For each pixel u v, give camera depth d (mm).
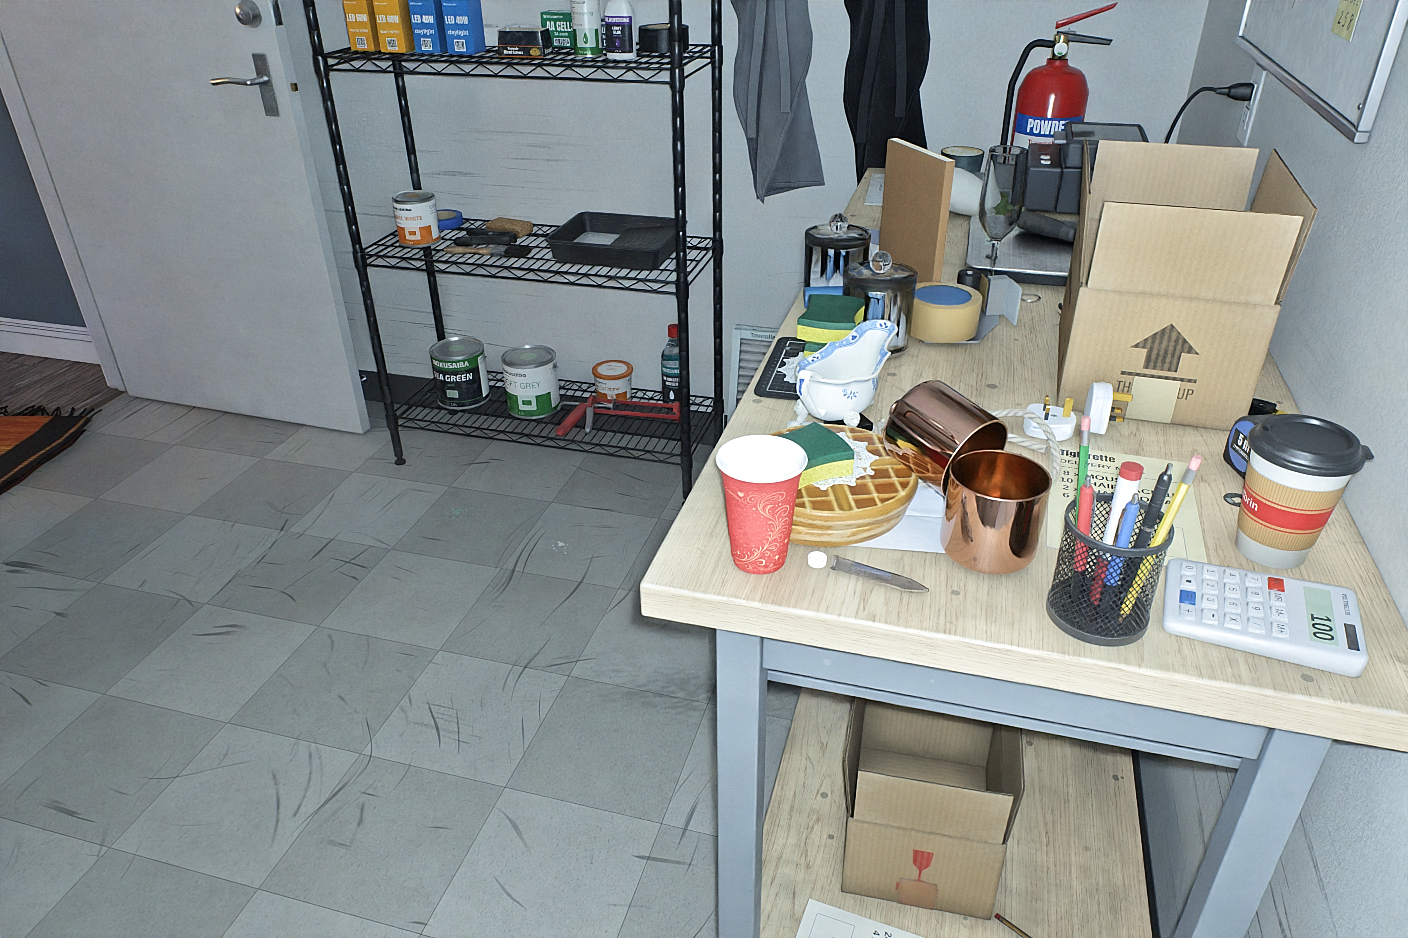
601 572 2373
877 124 2235
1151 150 1234
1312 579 873
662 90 2424
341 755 1887
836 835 1424
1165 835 1486
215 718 1975
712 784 1816
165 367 3087
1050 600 848
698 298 2679
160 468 2822
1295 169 1295
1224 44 1820
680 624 2204
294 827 1745
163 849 1709
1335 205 1129
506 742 1910
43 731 1951
